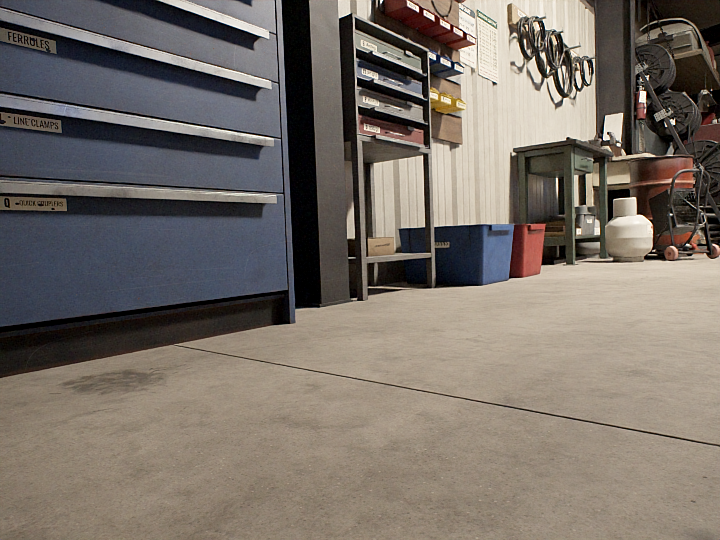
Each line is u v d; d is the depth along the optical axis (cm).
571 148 358.8
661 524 40.2
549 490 46.2
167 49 117.7
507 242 254.6
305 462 54.0
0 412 75.0
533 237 279.1
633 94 527.1
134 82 111.8
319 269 181.4
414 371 89.3
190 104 122.2
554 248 454.5
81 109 101.3
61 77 100.7
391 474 50.5
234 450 57.9
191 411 72.2
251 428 64.6
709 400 68.6
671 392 72.5
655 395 71.5
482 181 349.5
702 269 283.8
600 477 48.2
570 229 362.2
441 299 191.6
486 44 351.8
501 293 203.9
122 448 59.7
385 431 61.9
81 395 82.2
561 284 230.5
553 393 74.1
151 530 42.1
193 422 67.6
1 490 50.2
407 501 45.2
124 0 110.1
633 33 526.0
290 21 192.8
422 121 223.4
